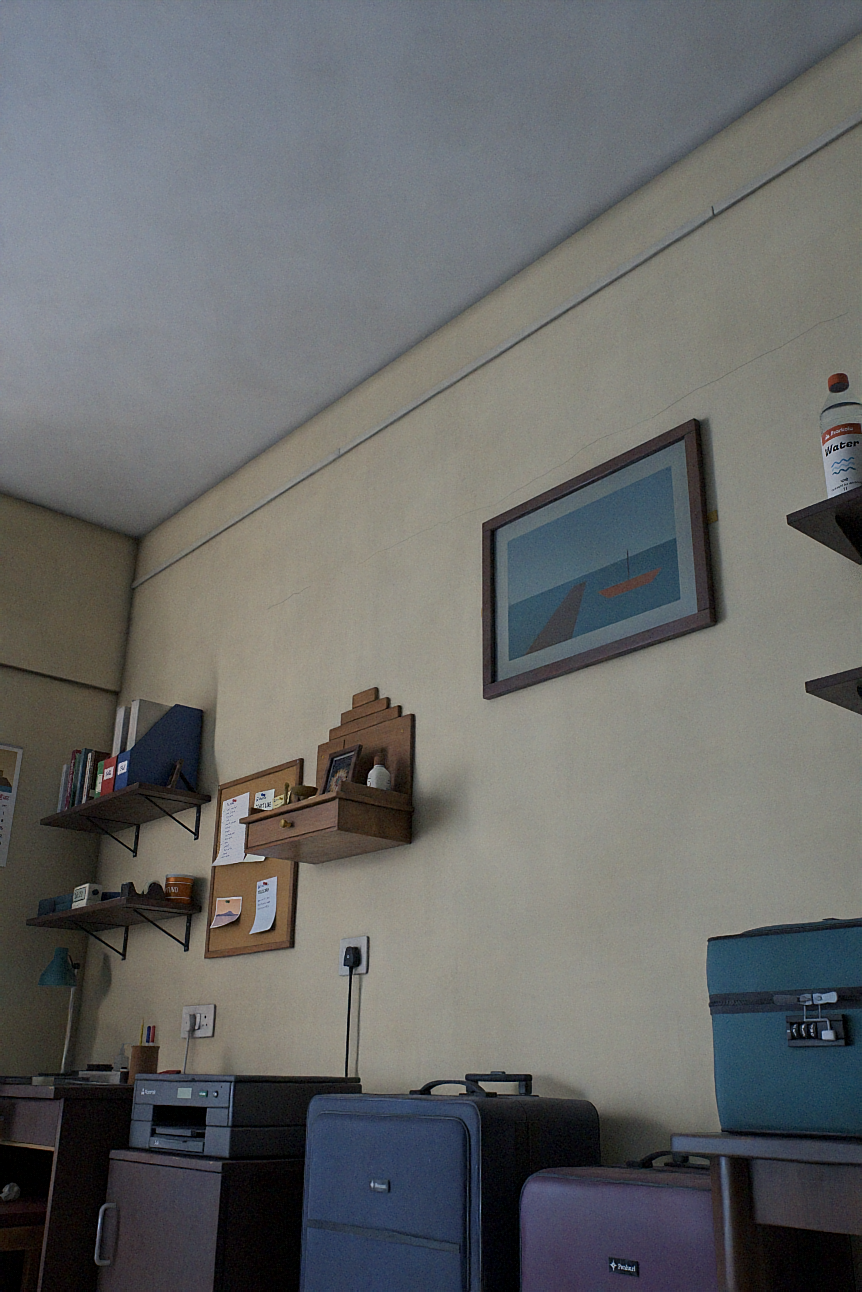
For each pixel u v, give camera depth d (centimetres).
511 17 224.6
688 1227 156.0
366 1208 199.3
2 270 297.5
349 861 288.5
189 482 401.9
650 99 242.7
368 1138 203.4
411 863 269.6
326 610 326.6
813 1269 155.0
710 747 211.7
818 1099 124.8
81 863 397.7
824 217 222.1
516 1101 193.8
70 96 244.3
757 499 217.6
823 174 225.0
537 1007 228.4
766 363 224.2
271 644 345.9
